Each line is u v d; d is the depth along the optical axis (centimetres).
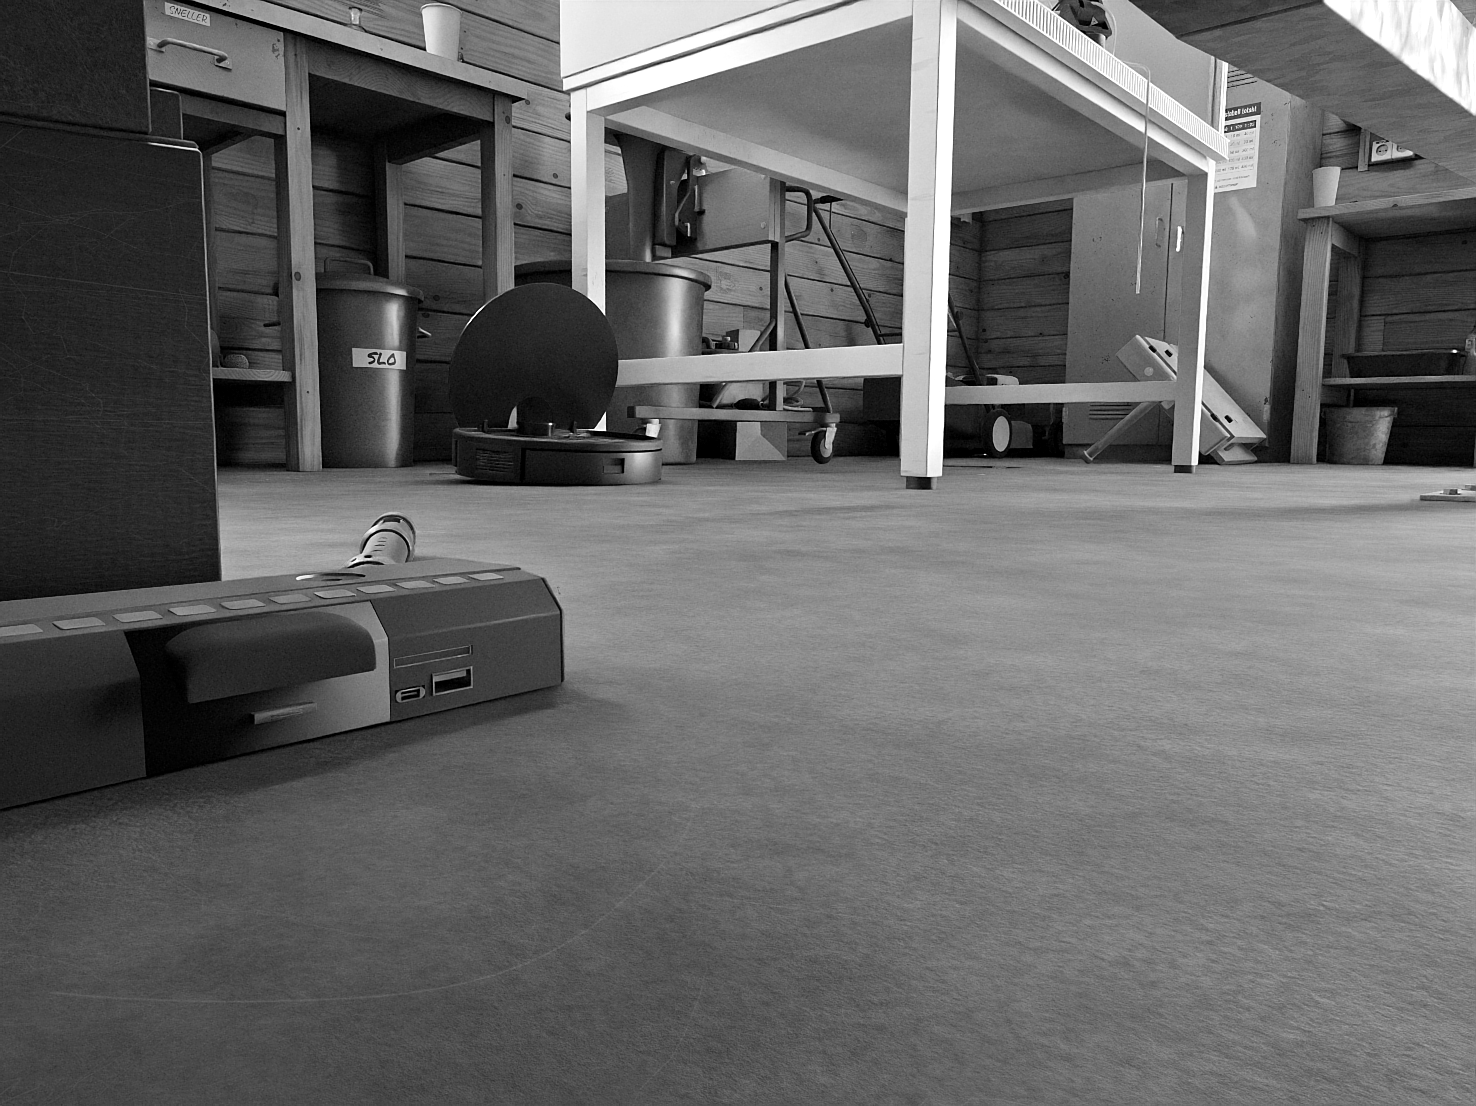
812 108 215.4
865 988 15.1
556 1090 12.7
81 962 15.6
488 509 110.5
